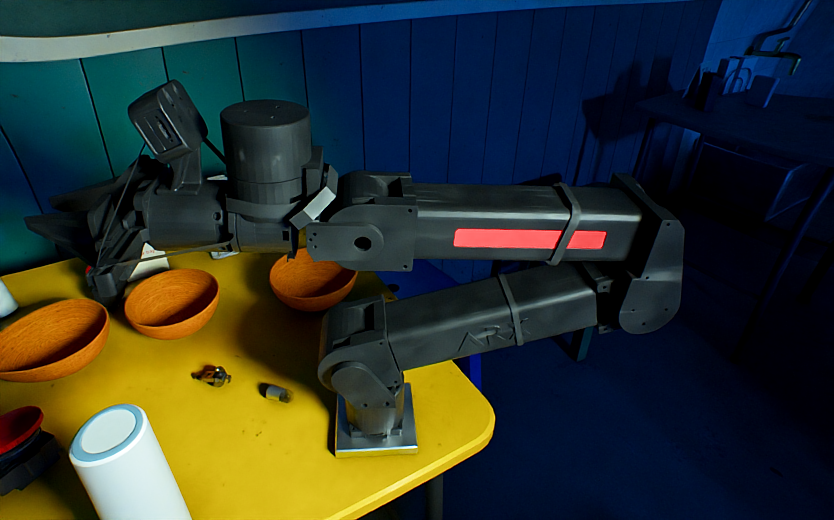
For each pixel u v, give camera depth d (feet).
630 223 1.224
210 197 1.147
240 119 1.046
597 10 5.173
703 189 8.020
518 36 4.695
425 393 1.792
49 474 1.510
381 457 1.564
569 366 4.919
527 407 4.485
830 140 4.080
